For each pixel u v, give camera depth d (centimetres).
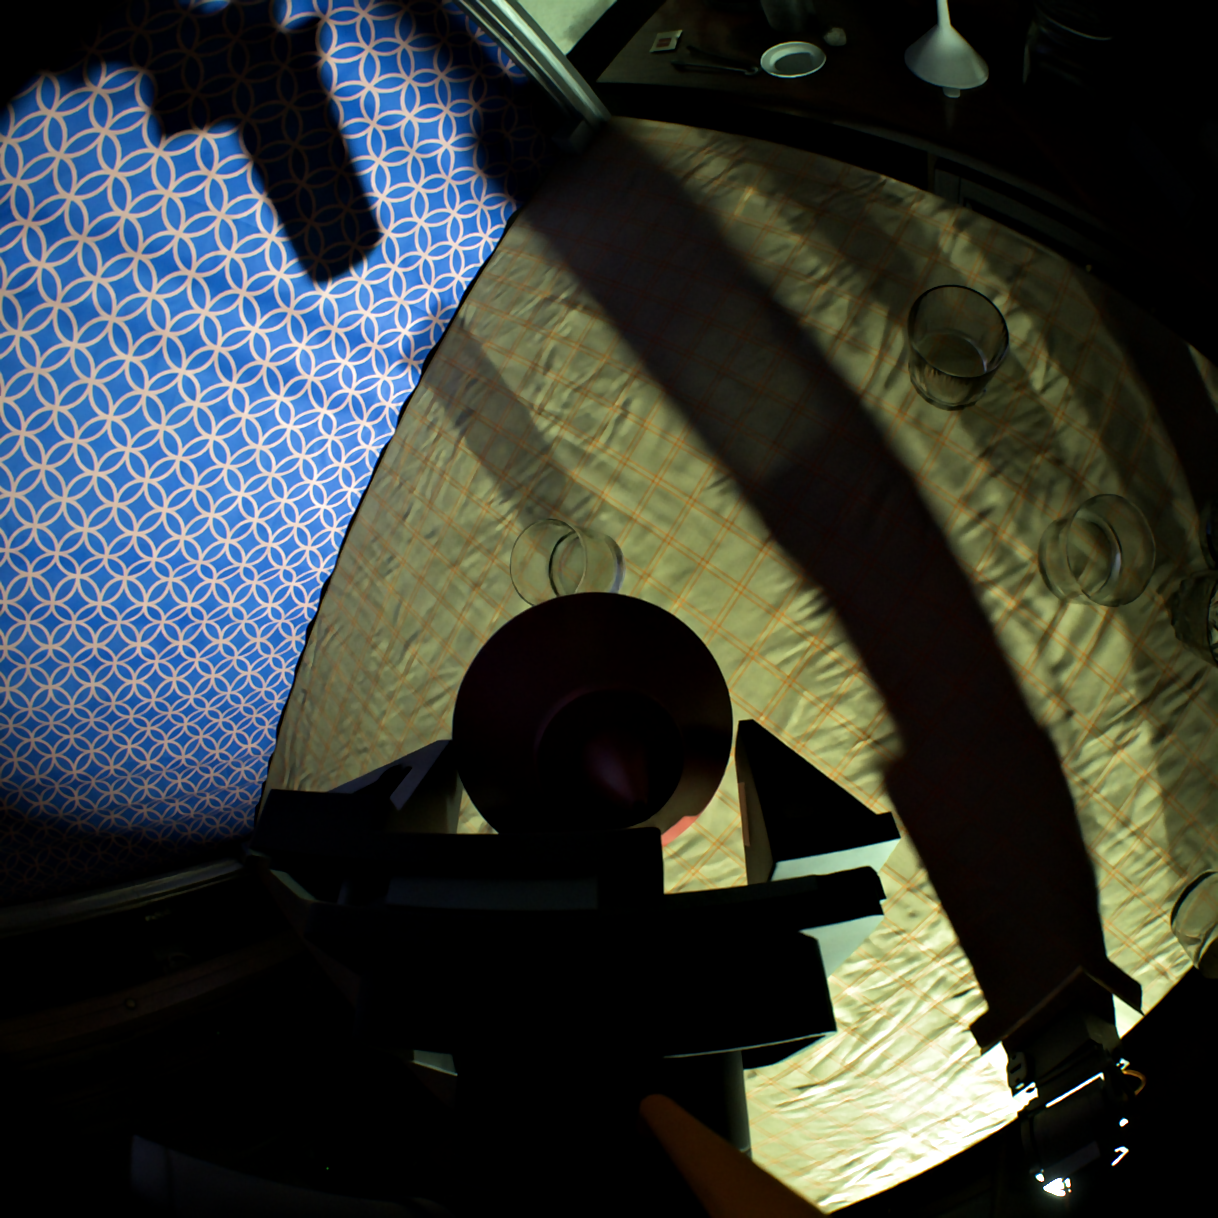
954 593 40.7
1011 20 29.8
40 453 33.9
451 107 45.7
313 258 47.6
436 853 9.4
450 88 44.0
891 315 42.7
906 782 41.9
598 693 12.4
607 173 56.8
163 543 51.6
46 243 23.3
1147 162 26.3
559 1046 6.7
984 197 45.0
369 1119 156.2
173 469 48.7
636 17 69.4
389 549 70.6
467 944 7.9
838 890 8.1
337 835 9.7
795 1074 43.5
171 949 85.1
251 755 81.6
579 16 62.9
